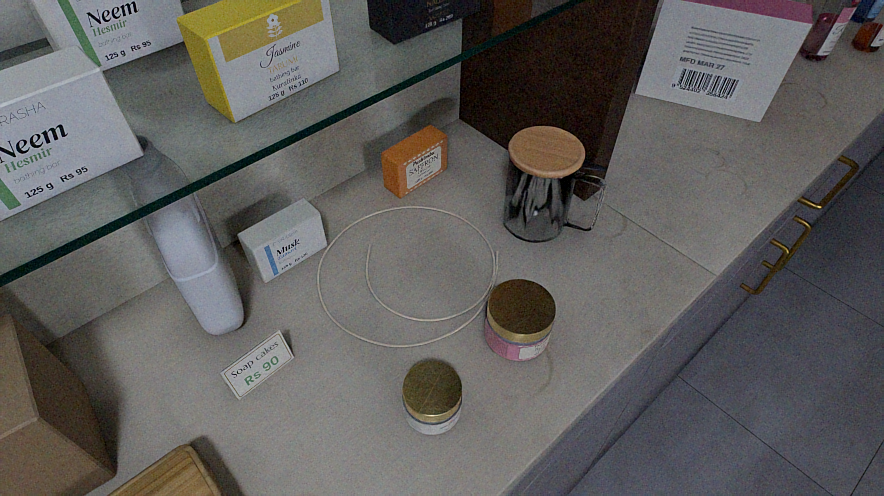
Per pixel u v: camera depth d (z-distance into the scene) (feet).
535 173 2.050
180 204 1.604
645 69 2.951
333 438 1.795
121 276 2.064
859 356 5.191
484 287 2.196
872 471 4.500
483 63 2.548
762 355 5.195
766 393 4.944
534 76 2.347
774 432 4.710
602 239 2.365
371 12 1.451
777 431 4.716
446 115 2.834
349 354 1.997
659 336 2.092
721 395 4.930
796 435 4.693
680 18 2.702
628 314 2.114
